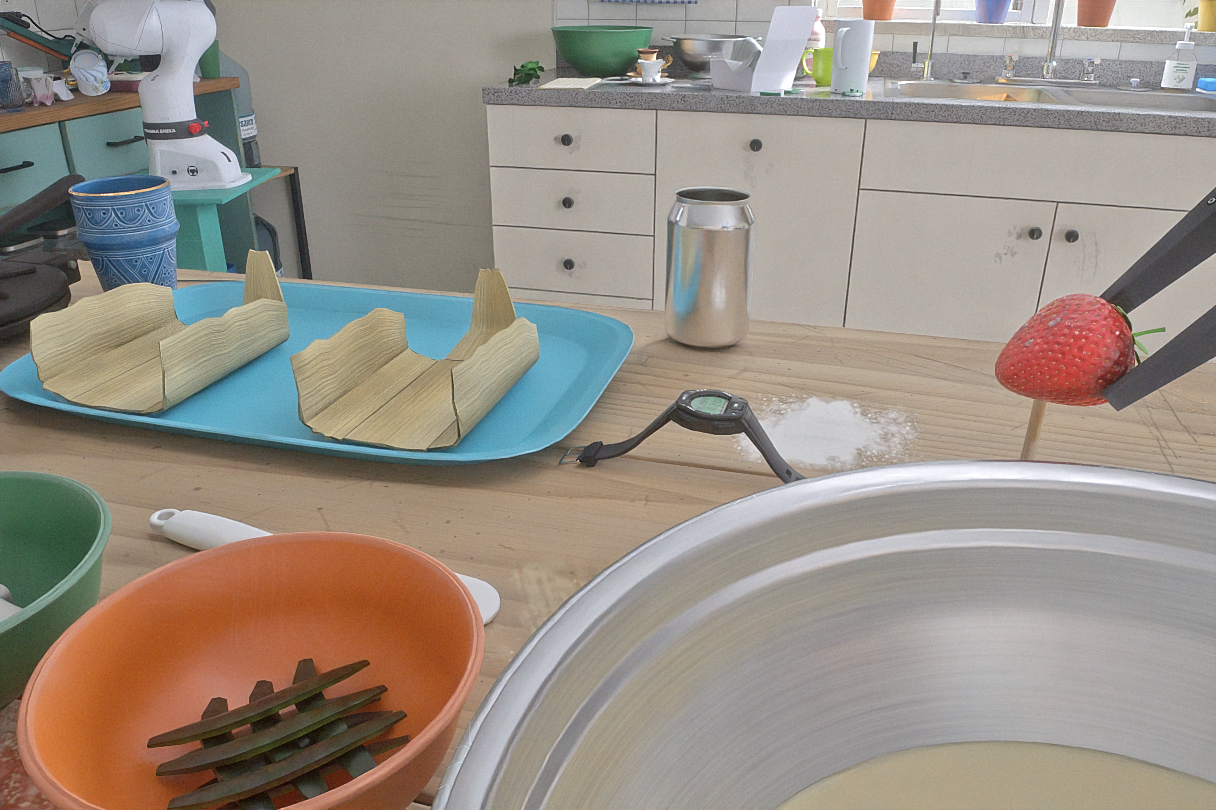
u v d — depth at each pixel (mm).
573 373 655
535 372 657
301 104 3145
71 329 619
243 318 638
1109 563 297
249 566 355
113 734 308
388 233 3259
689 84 2374
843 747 293
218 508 495
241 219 2939
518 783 199
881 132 2128
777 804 279
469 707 360
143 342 680
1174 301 2102
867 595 298
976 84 2428
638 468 536
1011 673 304
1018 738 302
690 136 2251
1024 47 2489
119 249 754
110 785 293
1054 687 302
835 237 2256
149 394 610
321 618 363
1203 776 286
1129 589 297
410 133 3082
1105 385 297
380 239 3277
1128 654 298
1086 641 301
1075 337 297
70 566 399
